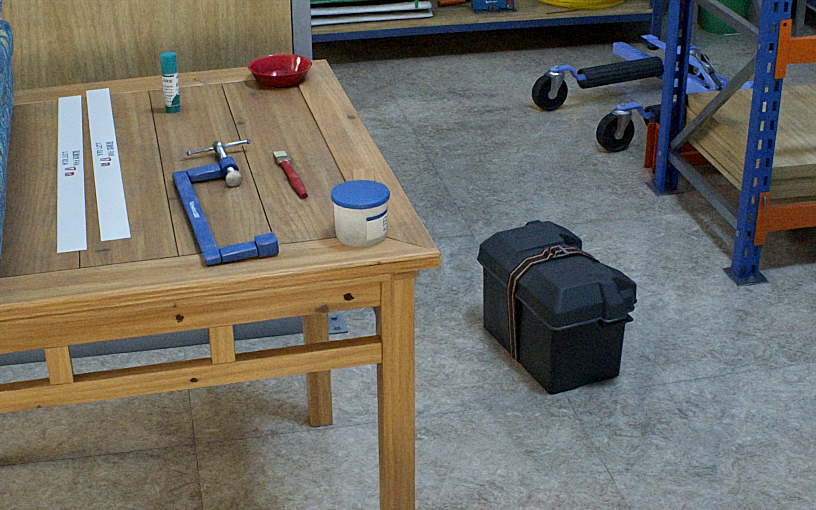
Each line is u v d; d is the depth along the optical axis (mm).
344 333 2960
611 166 3812
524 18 4632
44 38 2506
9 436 2588
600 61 4676
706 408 2674
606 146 3879
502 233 2855
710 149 3409
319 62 2322
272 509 2386
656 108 3912
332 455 2539
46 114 2105
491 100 4309
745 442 2562
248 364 1694
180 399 2716
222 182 1848
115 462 2514
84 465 2503
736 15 3087
